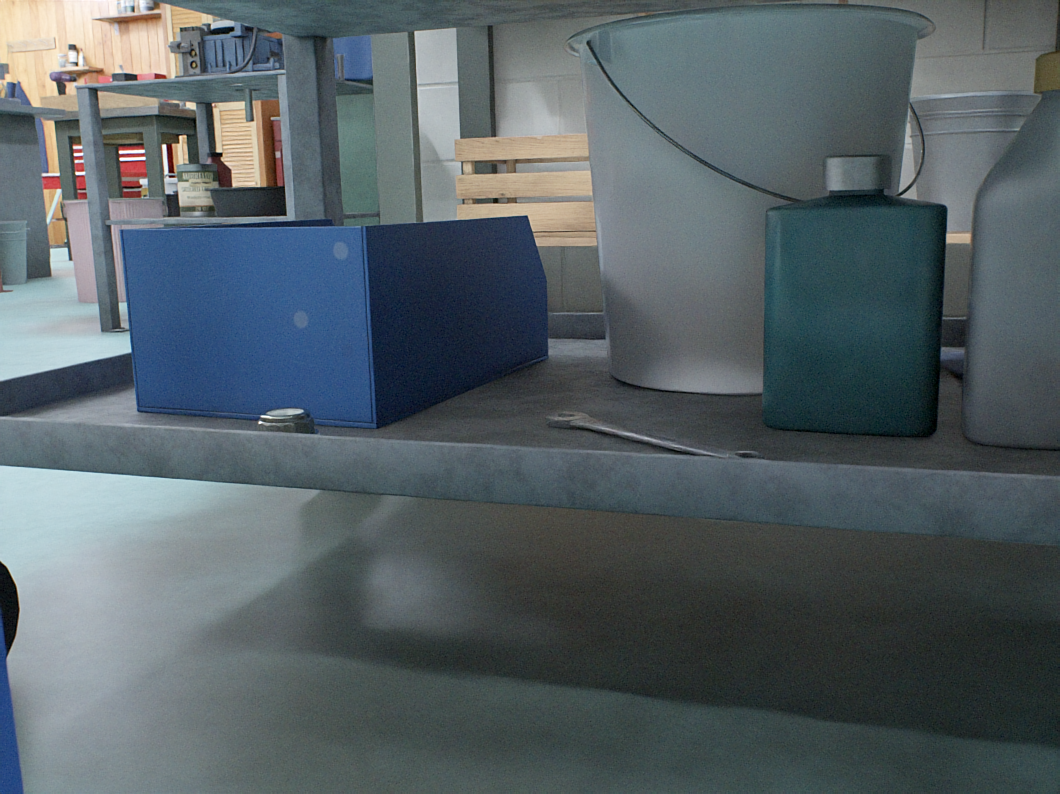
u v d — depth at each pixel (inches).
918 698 24.92
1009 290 22.13
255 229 26.46
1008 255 22.03
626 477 19.11
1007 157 22.10
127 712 25.18
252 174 296.50
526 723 24.20
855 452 22.73
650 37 27.78
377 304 25.89
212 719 24.74
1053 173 21.52
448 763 22.57
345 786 21.77
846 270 23.67
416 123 88.31
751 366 28.99
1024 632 28.44
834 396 24.28
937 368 23.75
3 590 26.94
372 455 20.73
